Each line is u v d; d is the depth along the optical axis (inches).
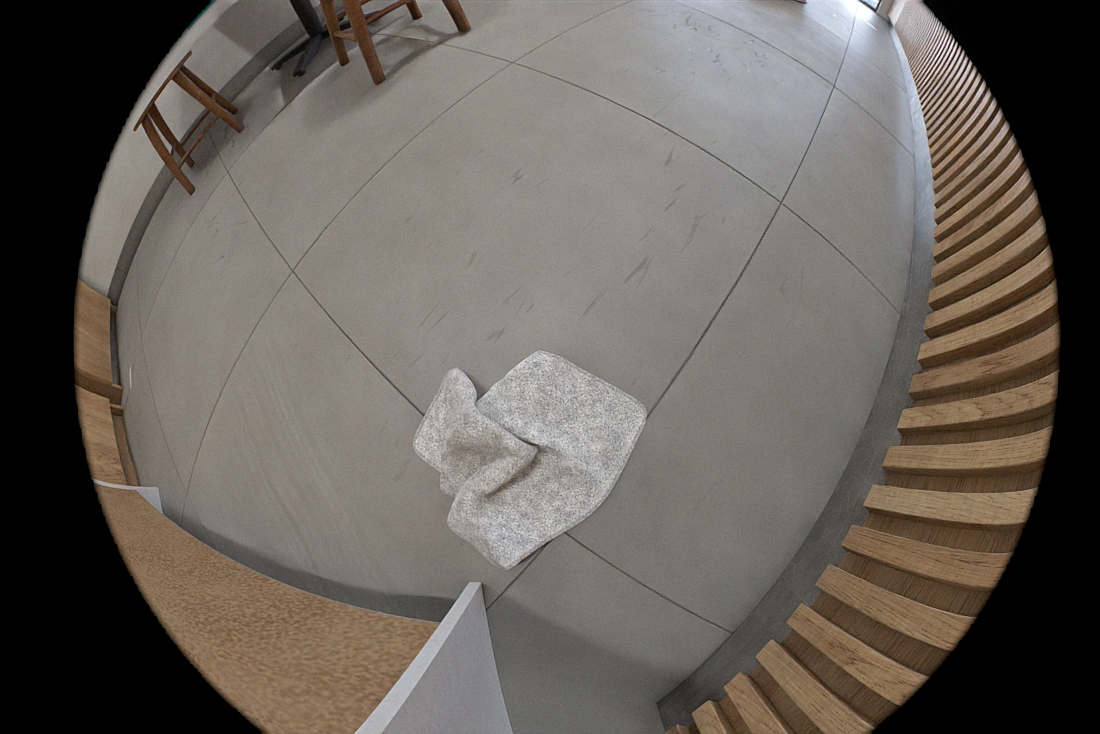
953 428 8.14
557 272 18.25
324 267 18.96
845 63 24.34
